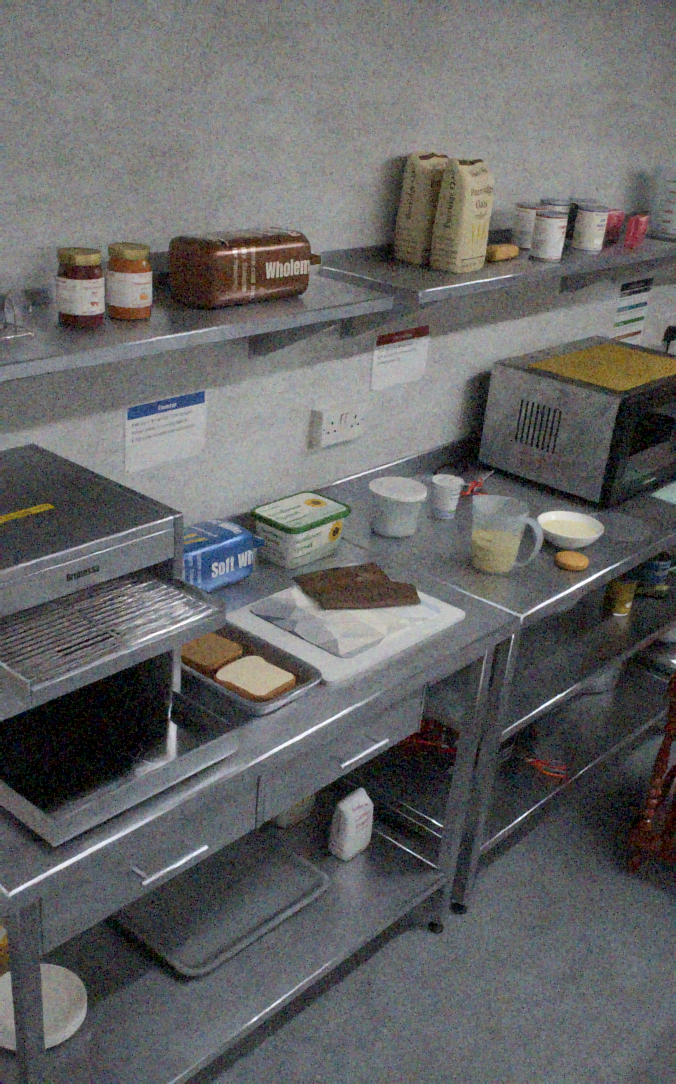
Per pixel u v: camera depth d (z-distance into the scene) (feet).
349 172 7.674
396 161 7.980
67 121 5.963
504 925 8.842
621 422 8.827
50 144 5.942
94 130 6.103
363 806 8.346
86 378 6.705
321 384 8.313
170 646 5.253
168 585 5.644
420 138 8.073
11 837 5.121
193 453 7.597
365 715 6.416
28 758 5.483
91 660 4.973
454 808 8.124
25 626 5.335
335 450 8.739
